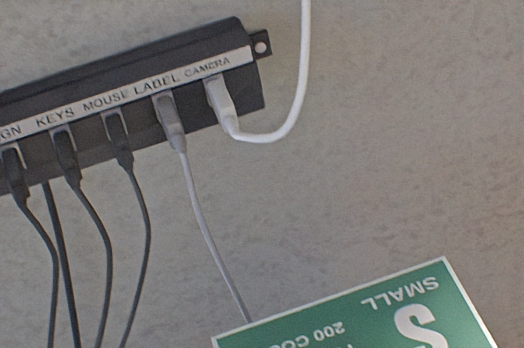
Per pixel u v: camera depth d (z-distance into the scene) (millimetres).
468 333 625
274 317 654
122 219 735
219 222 757
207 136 717
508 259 849
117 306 774
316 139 741
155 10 659
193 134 713
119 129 642
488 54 740
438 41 724
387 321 639
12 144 648
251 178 744
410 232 808
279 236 777
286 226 774
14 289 743
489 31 730
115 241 743
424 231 811
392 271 824
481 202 810
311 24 692
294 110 606
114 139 637
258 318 814
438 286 650
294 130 732
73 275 749
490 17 724
